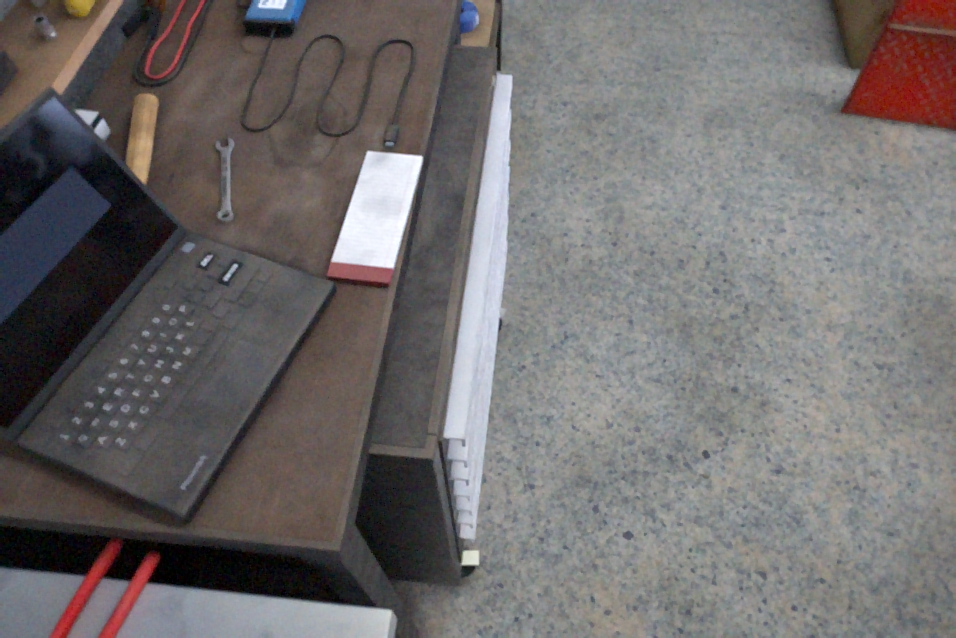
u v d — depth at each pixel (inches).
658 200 81.92
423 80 39.60
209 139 37.17
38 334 27.21
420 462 30.50
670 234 79.06
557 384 68.78
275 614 26.32
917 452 64.44
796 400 67.48
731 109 90.35
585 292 74.82
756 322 72.43
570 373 69.43
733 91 92.26
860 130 87.82
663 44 97.92
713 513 61.57
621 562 59.37
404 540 42.61
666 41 98.27
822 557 59.41
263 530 25.70
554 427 66.26
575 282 75.57
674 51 97.03
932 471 63.44
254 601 26.58
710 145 86.80
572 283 75.50
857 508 61.66
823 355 70.17
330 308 31.09
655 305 73.77
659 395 67.96
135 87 39.56
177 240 32.03
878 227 79.17
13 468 27.18
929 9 78.41
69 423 27.29
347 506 26.18
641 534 60.64
